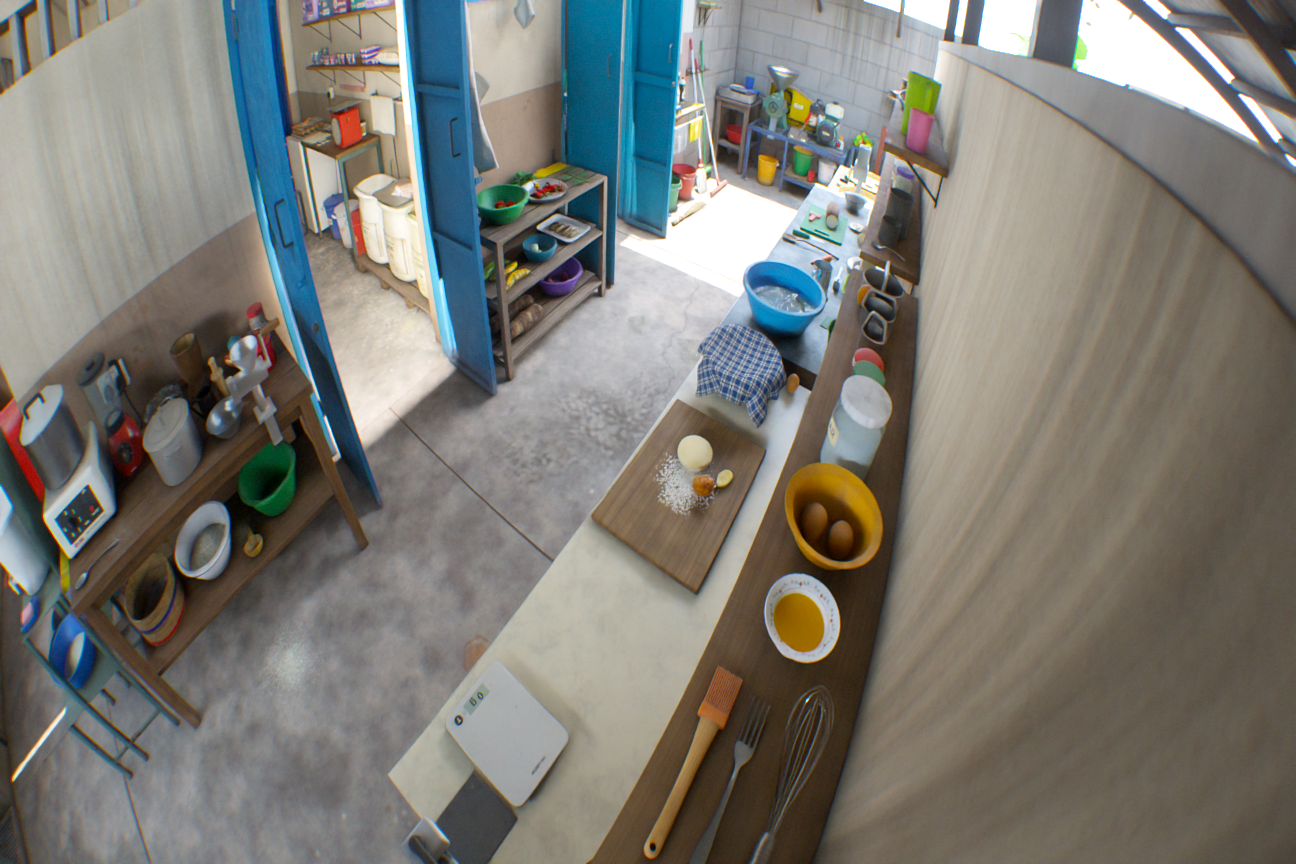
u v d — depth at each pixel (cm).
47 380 74.0
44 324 70.7
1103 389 18.6
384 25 285.5
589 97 301.7
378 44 298.0
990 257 52.6
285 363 152.0
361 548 189.1
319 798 112.8
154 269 115.7
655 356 303.0
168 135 107.7
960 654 28.2
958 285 70.2
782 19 502.6
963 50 106.6
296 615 160.8
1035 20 44.0
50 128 58.6
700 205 477.4
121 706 95.7
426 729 77.4
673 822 40.0
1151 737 6.7
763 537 66.6
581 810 70.8
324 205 380.4
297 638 153.8
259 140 133.8
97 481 80.2
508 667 89.6
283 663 144.4
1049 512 22.0
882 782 31.1
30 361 65.5
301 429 194.4
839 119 477.9
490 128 263.7
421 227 258.6
